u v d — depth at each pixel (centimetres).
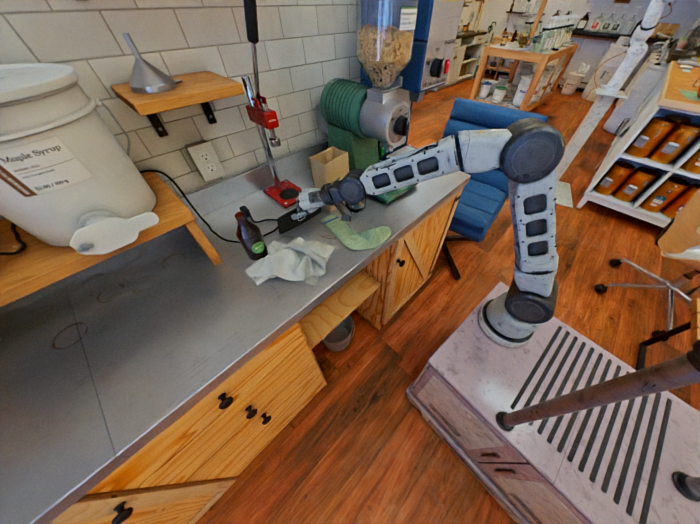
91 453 42.2
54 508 38.1
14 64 43.0
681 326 130.0
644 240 214.9
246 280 68.0
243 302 63.2
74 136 40.2
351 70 101.6
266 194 96.4
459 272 186.4
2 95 32.1
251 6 51.9
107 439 43.5
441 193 99.0
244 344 55.8
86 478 40.0
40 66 43.3
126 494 51.9
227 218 86.0
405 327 155.1
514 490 80.9
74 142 40.4
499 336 82.8
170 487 64.2
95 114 44.3
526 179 49.8
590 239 214.4
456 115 163.3
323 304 106.6
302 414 122.4
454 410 84.9
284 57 80.4
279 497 102.1
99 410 46.5
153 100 49.4
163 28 57.7
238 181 89.7
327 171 77.3
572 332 88.6
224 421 67.4
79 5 47.9
